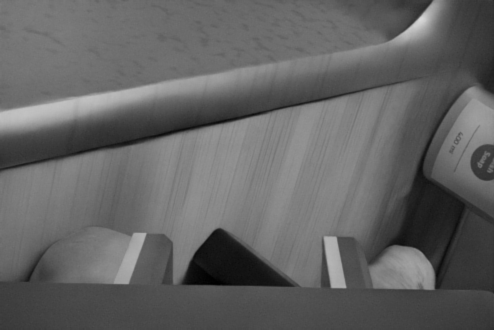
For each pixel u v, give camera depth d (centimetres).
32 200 48.7
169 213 55.9
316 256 68.3
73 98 47.0
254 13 59.4
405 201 72.6
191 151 54.6
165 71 51.2
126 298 19.1
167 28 55.0
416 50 63.5
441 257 80.9
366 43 60.3
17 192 47.8
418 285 71.4
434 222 77.1
